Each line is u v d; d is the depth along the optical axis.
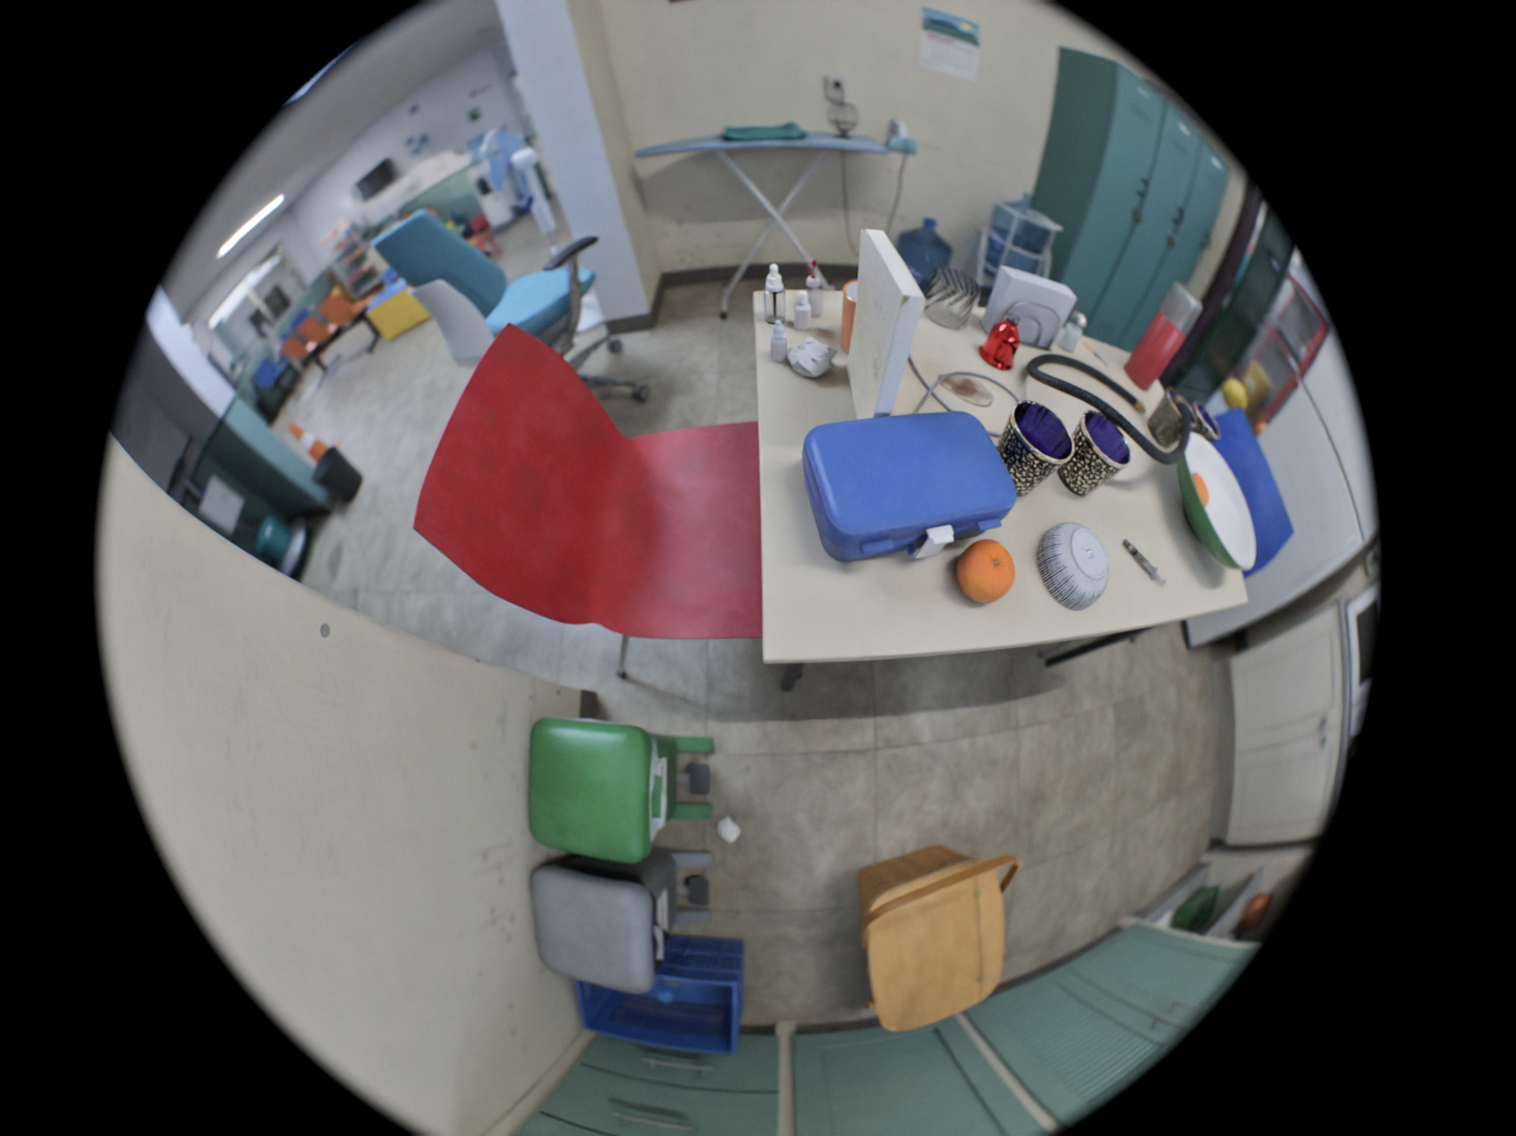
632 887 0.584
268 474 1.093
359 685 0.338
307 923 0.114
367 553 1.395
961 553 0.390
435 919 0.331
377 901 0.245
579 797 0.633
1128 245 0.749
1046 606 0.358
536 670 1.136
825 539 0.371
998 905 0.565
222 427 0.647
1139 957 0.299
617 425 1.468
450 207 2.817
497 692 0.647
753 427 0.804
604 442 0.780
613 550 0.756
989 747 0.939
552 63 0.429
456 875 0.419
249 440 0.840
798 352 0.476
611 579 0.732
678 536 0.764
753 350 1.569
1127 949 0.377
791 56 0.634
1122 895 0.612
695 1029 0.633
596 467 0.766
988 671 1.021
